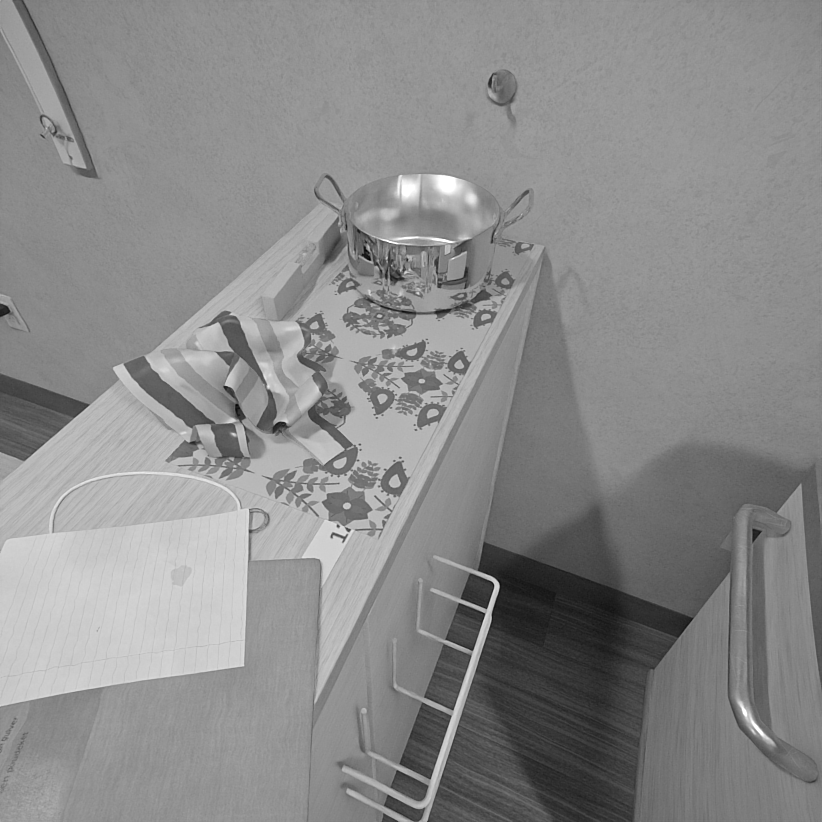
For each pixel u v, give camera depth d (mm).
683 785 910
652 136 765
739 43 684
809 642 666
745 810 717
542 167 842
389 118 883
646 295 905
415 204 872
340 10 815
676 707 1034
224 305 795
